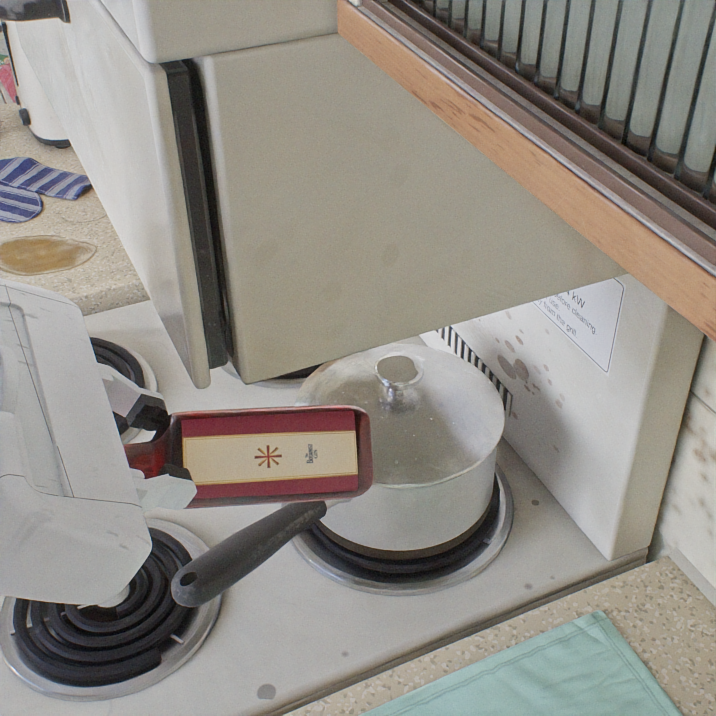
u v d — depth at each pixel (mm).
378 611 789
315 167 479
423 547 798
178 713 721
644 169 277
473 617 785
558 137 292
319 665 751
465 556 826
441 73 342
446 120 346
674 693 718
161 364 1040
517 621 765
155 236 514
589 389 777
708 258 246
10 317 522
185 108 447
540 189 301
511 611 804
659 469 776
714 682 725
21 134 1443
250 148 458
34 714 723
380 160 493
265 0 421
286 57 440
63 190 1306
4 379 455
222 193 467
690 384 727
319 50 445
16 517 404
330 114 466
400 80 371
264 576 817
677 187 267
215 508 877
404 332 569
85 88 602
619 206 269
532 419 880
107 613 790
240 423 551
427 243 538
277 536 704
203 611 784
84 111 636
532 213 559
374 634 772
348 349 558
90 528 421
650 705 709
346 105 467
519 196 548
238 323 514
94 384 514
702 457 751
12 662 751
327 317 537
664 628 761
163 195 460
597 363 755
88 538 418
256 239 488
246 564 677
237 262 491
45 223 1245
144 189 505
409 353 799
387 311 554
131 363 1017
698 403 737
